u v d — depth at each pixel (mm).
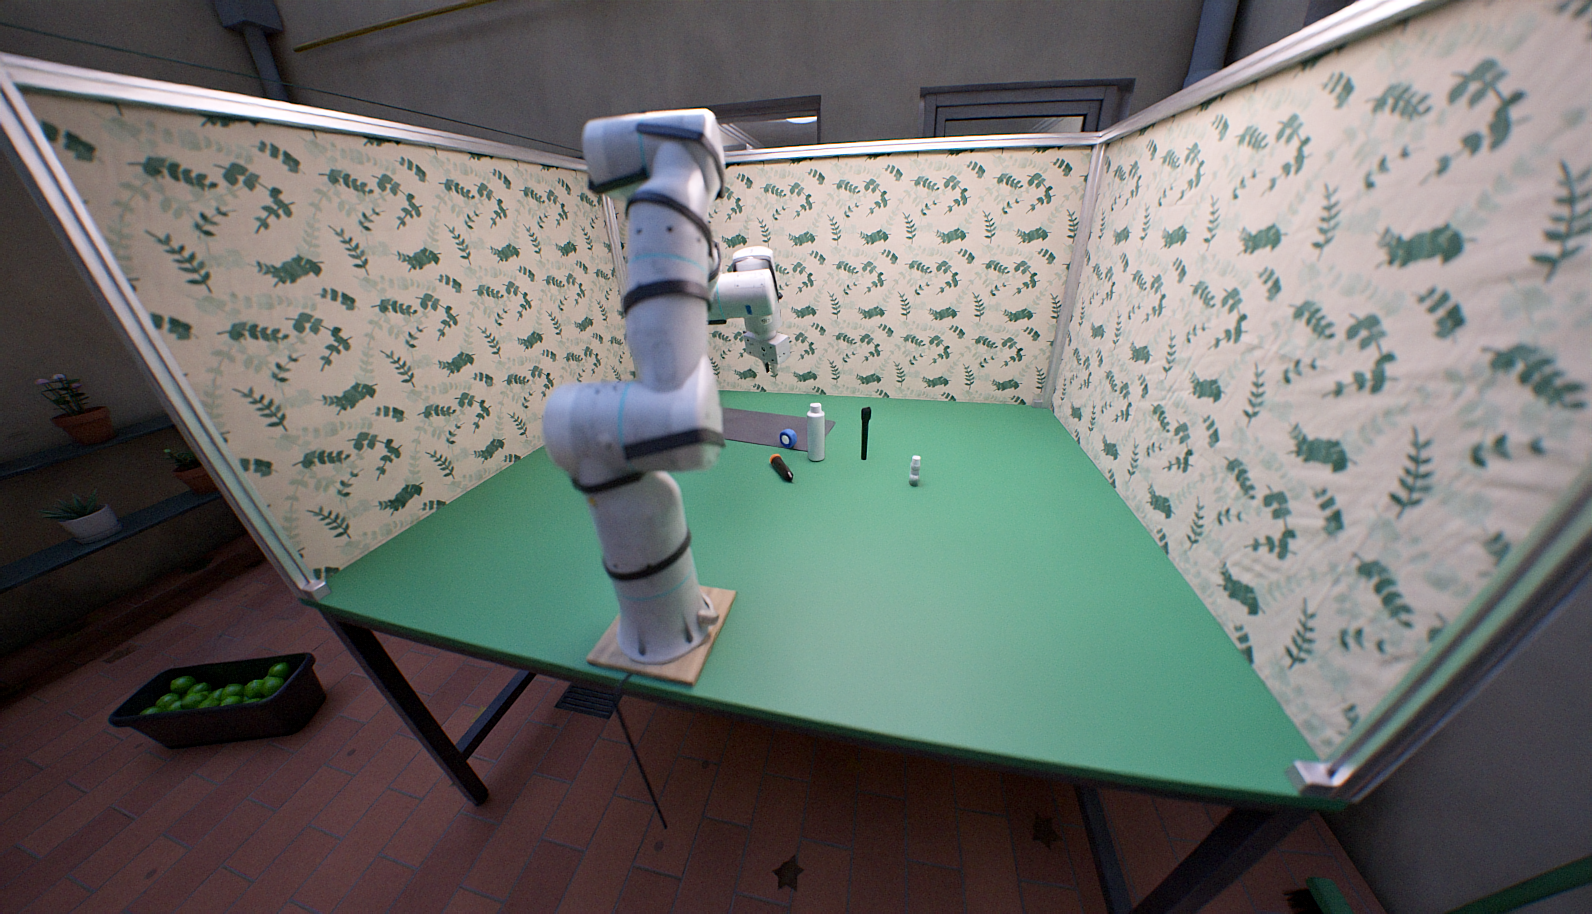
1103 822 920
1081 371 1300
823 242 1495
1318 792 445
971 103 1887
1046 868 1008
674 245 516
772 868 1035
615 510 538
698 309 537
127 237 548
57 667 1500
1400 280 439
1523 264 333
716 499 1071
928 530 936
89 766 1184
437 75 2148
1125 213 1076
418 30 2064
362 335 866
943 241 1414
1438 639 361
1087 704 573
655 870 1032
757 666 647
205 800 1126
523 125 2189
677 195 522
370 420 894
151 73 1827
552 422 494
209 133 616
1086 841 1052
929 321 1537
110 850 998
